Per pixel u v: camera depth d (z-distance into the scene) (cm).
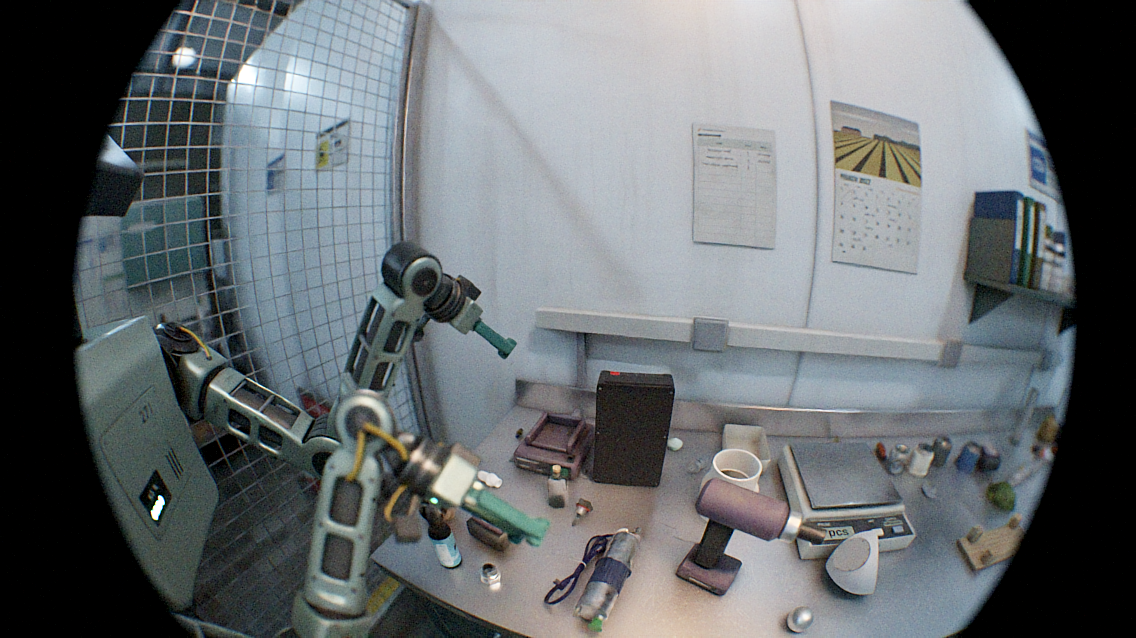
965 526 28.7
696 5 59.4
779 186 67.5
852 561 30.5
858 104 53.5
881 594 26.8
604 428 63.9
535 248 90.8
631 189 79.2
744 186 70.1
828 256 67.3
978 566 18.4
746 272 75.5
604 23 68.1
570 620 36.0
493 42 77.9
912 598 22.7
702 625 32.9
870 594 27.8
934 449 50.5
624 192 79.9
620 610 37.5
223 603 54.8
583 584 42.8
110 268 75.5
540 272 92.1
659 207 78.3
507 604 38.3
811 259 69.1
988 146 37.6
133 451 11.0
